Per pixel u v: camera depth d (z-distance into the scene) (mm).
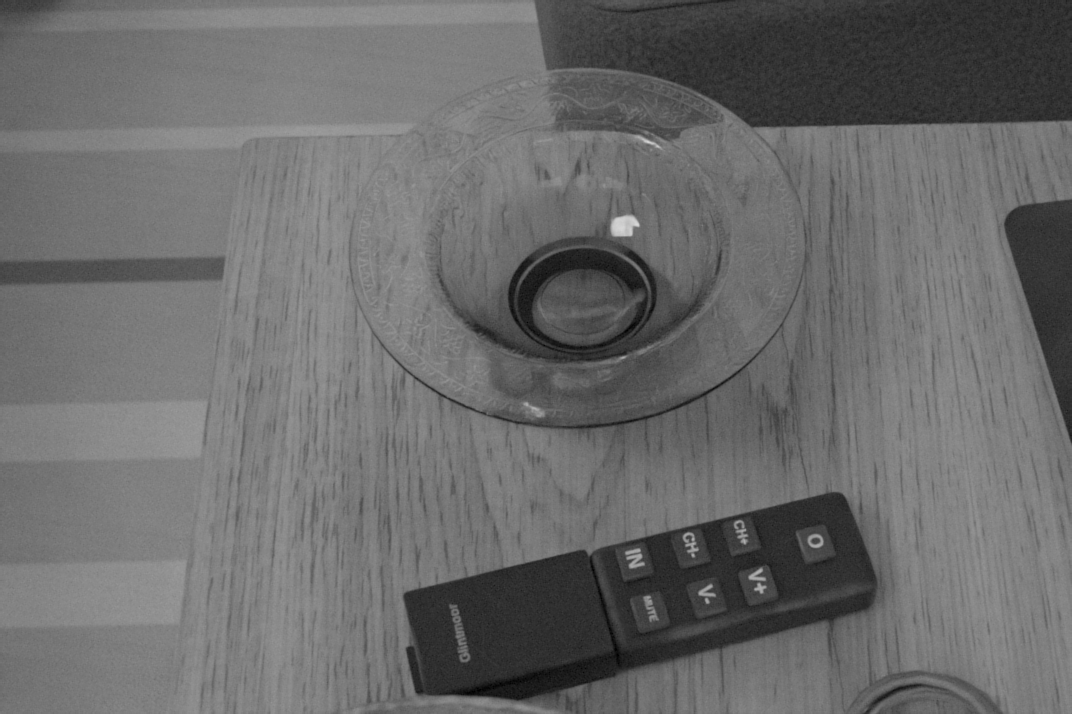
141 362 1227
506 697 634
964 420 702
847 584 640
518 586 639
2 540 1155
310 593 663
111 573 1142
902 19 960
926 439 697
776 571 642
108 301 1253
